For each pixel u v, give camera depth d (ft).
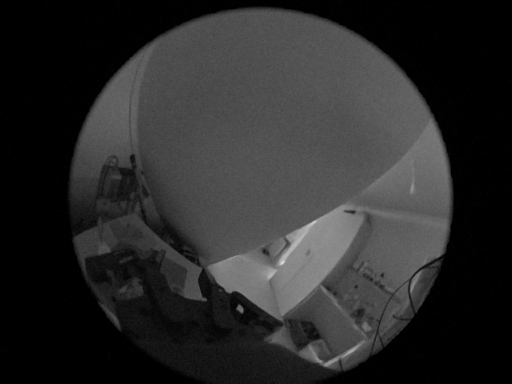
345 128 0.526
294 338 2.693
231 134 0.826
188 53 0.313
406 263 1.649
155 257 0.245
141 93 0.602
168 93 0.641
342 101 0.425
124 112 0.588
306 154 0.744
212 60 0.408
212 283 0.303
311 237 7.250
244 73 0.481
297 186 0.931
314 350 1.527
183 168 1.283
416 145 0.868
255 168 0.961
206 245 3.084
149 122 0.948
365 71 0.184
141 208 2.121
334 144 0.623
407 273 1.311
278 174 0.924
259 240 1.705
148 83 0.501
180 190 1.651
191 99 0.679
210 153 1.008
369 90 0.273
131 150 1.273
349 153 0.612
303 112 0.572
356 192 0.750
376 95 0.266
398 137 0.336
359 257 4.441
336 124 0.537
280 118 0.646
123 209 1.667
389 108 0.261
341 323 2.440
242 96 0.606
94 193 0.571
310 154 0.733
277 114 0.634
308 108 0.543
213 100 0.664
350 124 0.495
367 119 0.414
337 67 0.274
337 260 4.400
